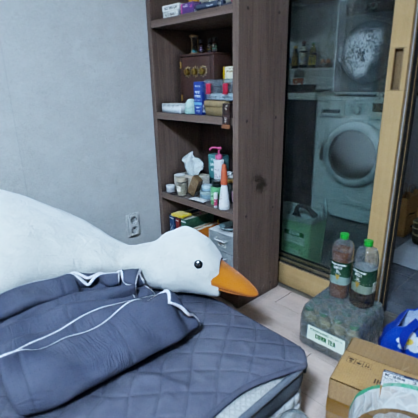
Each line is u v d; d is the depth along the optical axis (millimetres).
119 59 1707
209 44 1734
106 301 1122
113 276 1241
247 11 1379
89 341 974
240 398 939
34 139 1540
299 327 1607
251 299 1802
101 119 1713
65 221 1308
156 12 1727
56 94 1558
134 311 1033
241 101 1462
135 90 1794
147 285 1343
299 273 1838
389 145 1388
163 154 1930
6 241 1136
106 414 877
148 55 1799
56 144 1604
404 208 2419
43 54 1491
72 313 1067
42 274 1199
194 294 1365
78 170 1695
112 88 1715
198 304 1295
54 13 1484
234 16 1369
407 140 1429
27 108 1497
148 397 924
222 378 972
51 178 1622
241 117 1482
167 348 1089
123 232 1928
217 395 926
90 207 1774
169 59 1829
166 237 1320
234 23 1377
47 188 1620
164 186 1980
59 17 1499
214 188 1718
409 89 1339
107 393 935
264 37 1467
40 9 1447
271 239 1802
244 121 1498
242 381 969
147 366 1019
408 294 1827
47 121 1559
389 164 1404
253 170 1601
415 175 2618
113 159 1798
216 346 1087
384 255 1525
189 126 2002
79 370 911
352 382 1078
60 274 1228
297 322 1640
